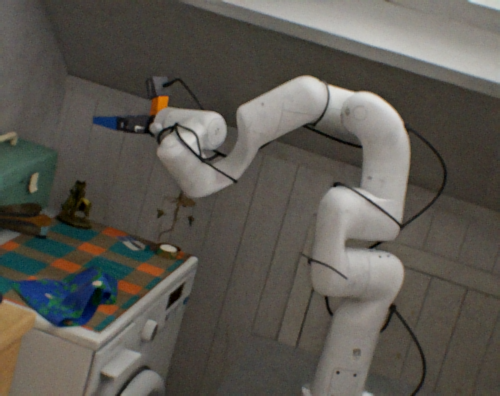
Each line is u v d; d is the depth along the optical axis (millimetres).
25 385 2489
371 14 2720
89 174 3670
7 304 2409
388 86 3033
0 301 2313
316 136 3391
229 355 3672
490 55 2666
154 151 3606
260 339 2777
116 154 3636
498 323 3442
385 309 2487
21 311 2396
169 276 2835
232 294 3633
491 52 2669
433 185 3390
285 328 3598
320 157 3474
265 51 3101
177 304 2925
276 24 2756
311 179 3507
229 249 3608
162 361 2984
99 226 3014
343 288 2434
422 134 3174
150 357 2862
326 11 2729
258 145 2534
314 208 3521
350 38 2700
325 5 2735
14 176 2803
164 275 2831
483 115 2990
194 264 2967
